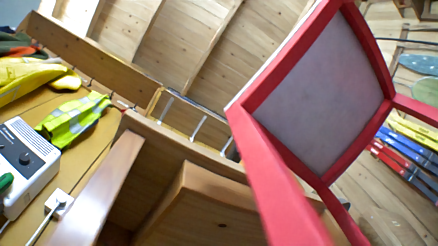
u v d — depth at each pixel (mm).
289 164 333
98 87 1226
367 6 1591
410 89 844
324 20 257
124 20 2031
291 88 321
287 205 101
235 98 331
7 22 973
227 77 2232
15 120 431
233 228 334
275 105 329
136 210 419
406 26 914
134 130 351
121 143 294
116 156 259
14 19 1046
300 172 340
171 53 2160
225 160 390
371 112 338
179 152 364
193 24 2026
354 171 1128
